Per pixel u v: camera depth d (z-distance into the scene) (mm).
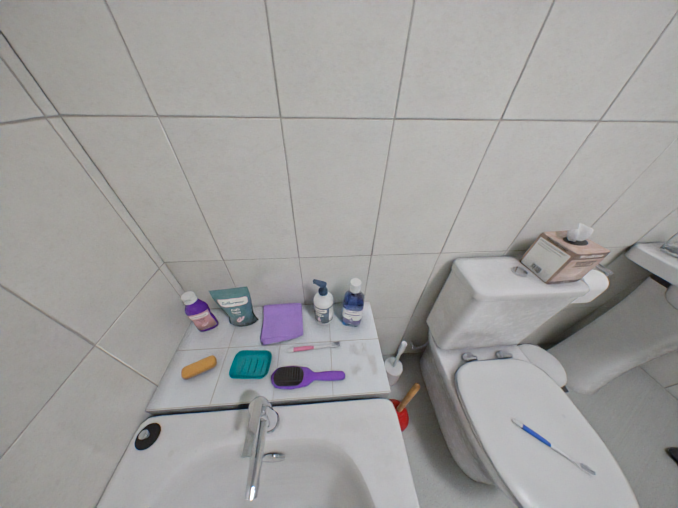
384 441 545
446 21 372
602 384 1069
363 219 629
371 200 590
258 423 444
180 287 754
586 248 587
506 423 650
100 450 472
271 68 396
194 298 675
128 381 544
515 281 656
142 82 397
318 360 700
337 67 401
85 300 452
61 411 405
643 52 420
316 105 438
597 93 460
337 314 838
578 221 693
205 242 642
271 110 438
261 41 372
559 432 635
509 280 659
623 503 531
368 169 533
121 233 539
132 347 559
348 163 519
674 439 983
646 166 581
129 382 547
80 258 446
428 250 730
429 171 547
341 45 382
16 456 345
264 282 777
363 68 405
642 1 373
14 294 350
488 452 607
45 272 389
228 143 473
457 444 855
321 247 687
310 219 615
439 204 614
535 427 643
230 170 511
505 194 608
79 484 430
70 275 427
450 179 566
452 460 915
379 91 430
